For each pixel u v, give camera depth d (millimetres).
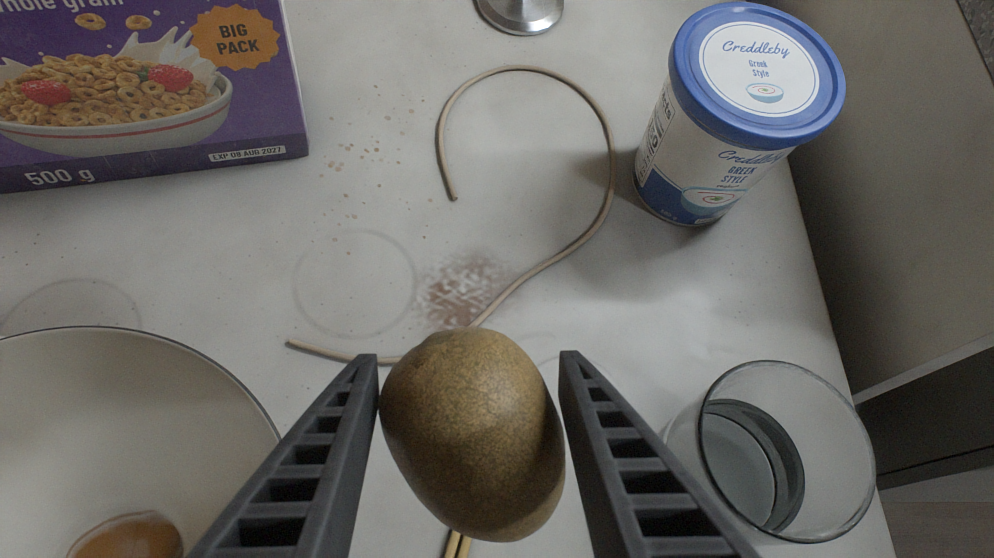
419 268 414
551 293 417
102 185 414
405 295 405
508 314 408
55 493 317
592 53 507
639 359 405
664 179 416
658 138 402
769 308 430
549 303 414
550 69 496
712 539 98
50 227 398
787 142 349
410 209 431
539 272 423
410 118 462
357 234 419
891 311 417
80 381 301
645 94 496
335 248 414
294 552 96
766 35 377
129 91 354
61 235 397
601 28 519
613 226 444
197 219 411
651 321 417
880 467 881
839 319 466
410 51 488
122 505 332
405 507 354
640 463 116
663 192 426
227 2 320
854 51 458
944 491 899
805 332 426
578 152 466
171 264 397
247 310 390
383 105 464
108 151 390
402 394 144
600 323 412
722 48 369
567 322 410
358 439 132
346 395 143
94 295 384
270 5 327
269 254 407
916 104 401
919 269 395
